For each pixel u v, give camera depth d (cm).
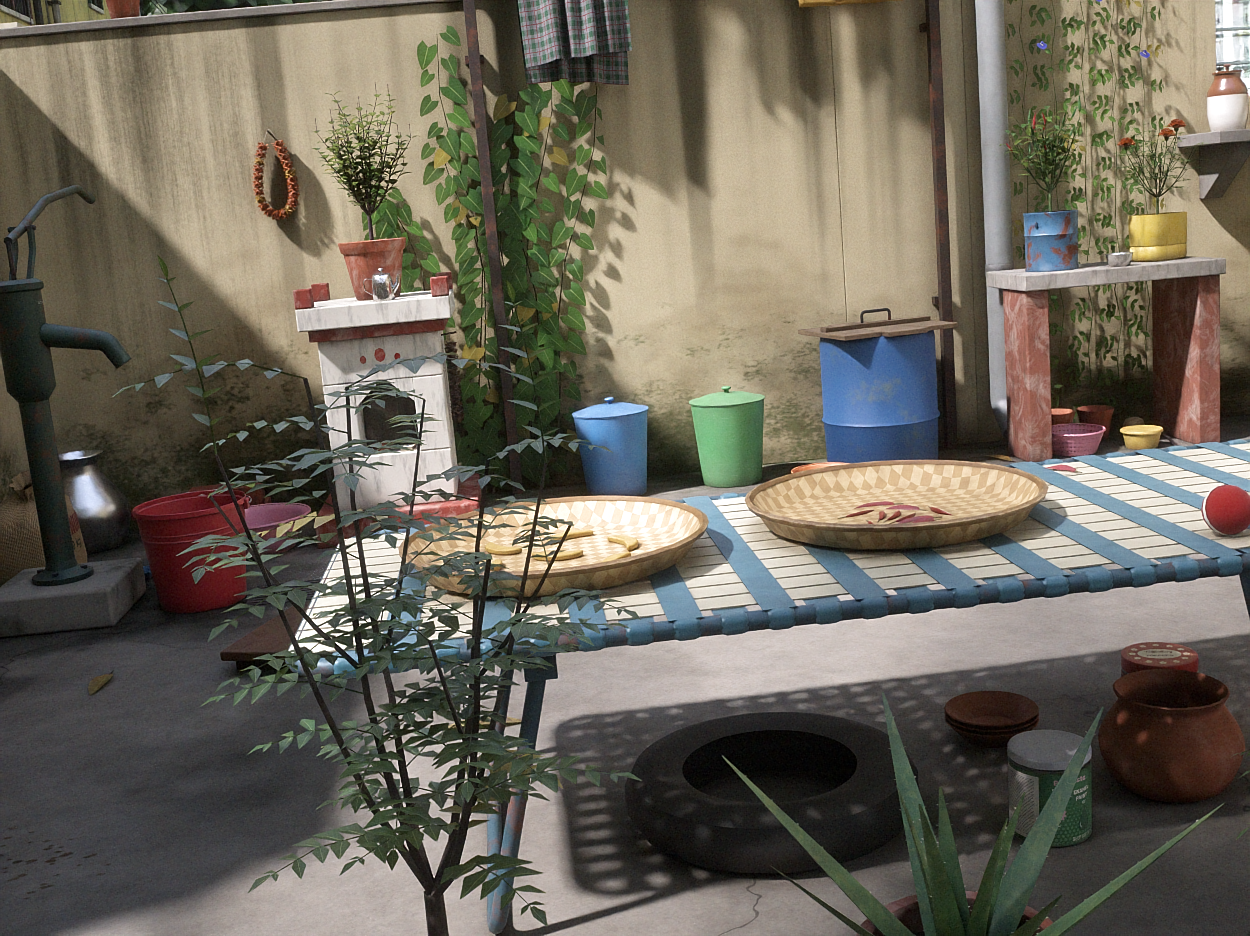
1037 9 430.8
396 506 110.8
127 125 408.4
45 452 321.3
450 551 191.5
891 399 405.7
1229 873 163.6
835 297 441.2
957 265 443.5
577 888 175.0
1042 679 234.1
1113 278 403.8
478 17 413.4
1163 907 157.4
